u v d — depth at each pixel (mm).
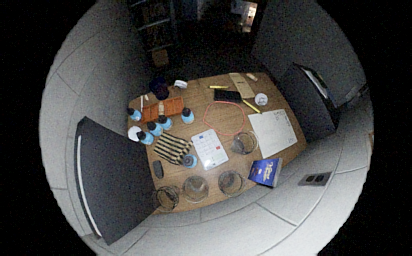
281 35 955
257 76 561
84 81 185
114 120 451
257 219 156
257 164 313
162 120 343
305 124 424
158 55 1213
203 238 141
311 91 320
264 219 143
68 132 107
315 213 54
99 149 128
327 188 77
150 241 116
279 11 552
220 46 2097
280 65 1407
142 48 965
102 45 238
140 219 146
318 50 470
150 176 316
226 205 303
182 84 433
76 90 142
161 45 1098
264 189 303
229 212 245
